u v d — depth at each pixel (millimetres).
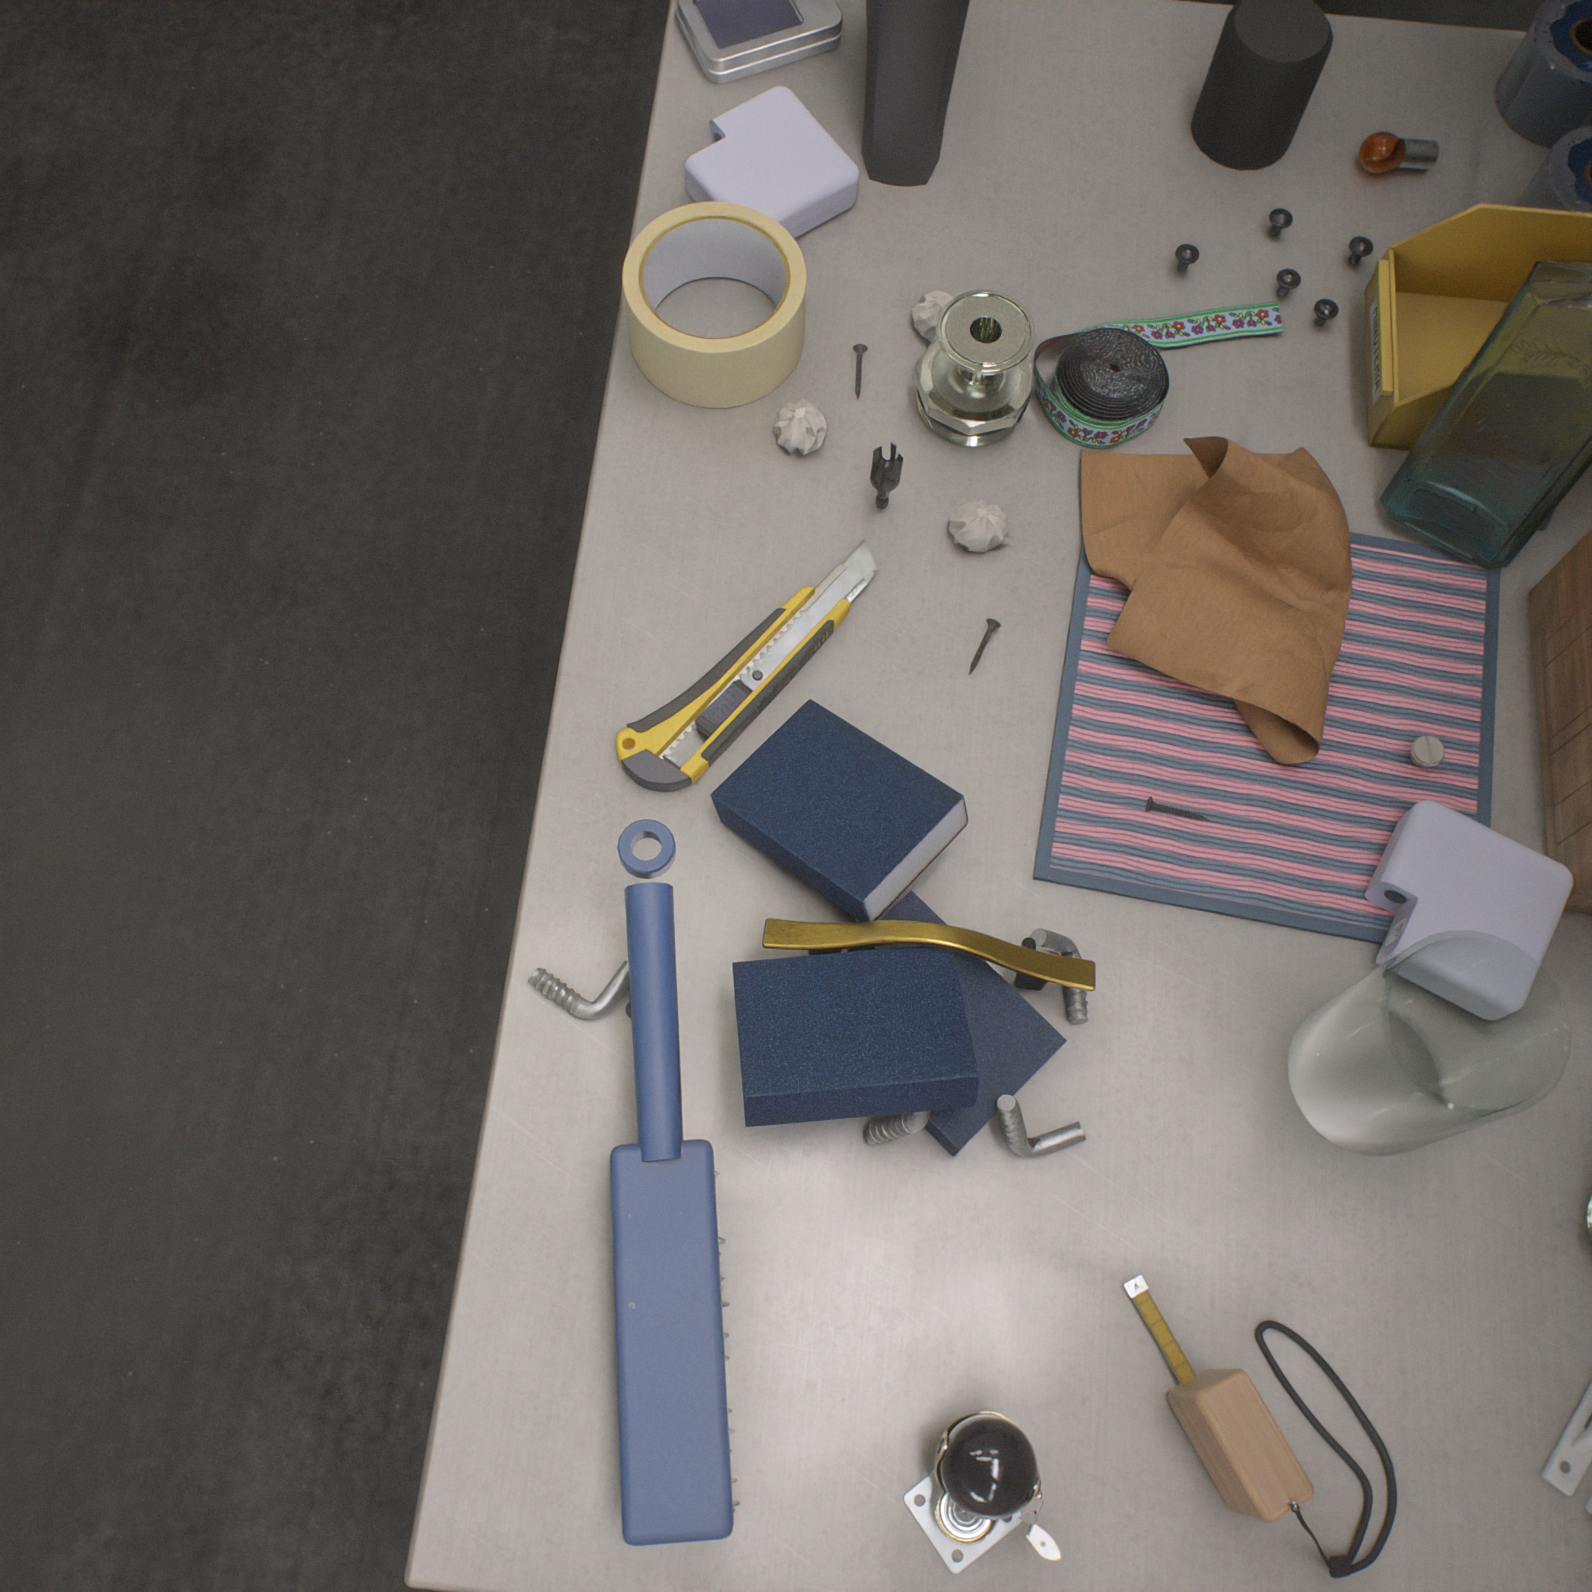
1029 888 762
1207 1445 649
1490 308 878
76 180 1991
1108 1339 691
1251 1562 661
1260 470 771
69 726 1734
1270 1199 712
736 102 927
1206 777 779
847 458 844
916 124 873
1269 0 858
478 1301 693
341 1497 1469
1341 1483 672
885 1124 705
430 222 1975
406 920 1662
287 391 1887
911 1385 683
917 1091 660
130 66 2056
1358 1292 699
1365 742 786
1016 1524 662
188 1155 1576
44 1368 1505
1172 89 934
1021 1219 708
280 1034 1619
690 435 847
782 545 825
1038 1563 659
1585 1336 693
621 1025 736
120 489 1837
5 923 1656
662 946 675
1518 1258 705
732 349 807
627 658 801
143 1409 1494
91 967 1641
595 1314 692
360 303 1932
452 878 1679
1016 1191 712
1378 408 840
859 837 718
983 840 770
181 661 1763
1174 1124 723
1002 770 783
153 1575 1445
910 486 838
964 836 770
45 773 1714
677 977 744
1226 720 789
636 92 2052
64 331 1912
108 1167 1571
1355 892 759
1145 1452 675
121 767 1718
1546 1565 662
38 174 1993
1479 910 726
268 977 1639
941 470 842
